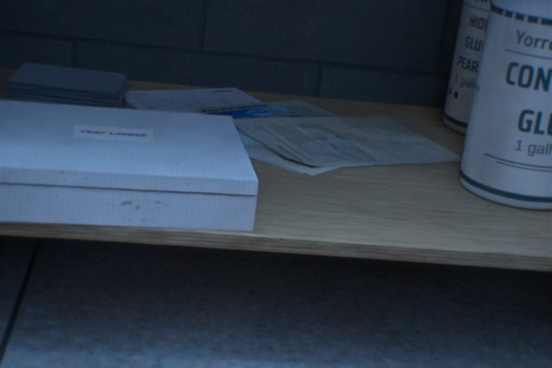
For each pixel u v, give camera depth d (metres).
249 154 1.363
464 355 1.248
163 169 1.085
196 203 1.088
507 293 1.435
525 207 1.282
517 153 1.262
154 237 1.091
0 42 1.668
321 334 1.254
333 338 1.247
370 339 1.257
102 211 1.073
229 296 1.322
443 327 1.312
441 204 1.266
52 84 1.410
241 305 1.302
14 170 1.042
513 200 1.280
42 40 1.673
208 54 1.706
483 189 1.297
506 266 1.144
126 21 1.675
